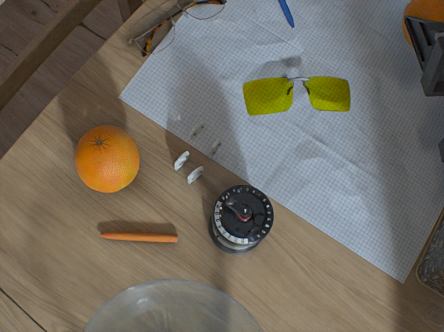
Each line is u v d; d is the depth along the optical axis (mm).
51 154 707
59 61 1537
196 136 727
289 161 729
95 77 737
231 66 755
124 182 658
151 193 705
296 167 728
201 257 691
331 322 683
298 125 742
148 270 682
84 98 728
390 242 714
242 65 757
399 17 798
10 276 665
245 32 769
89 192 699
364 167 736
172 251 690
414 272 707
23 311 656
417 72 778
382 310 692
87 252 681
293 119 744
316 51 771
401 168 740
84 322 660
